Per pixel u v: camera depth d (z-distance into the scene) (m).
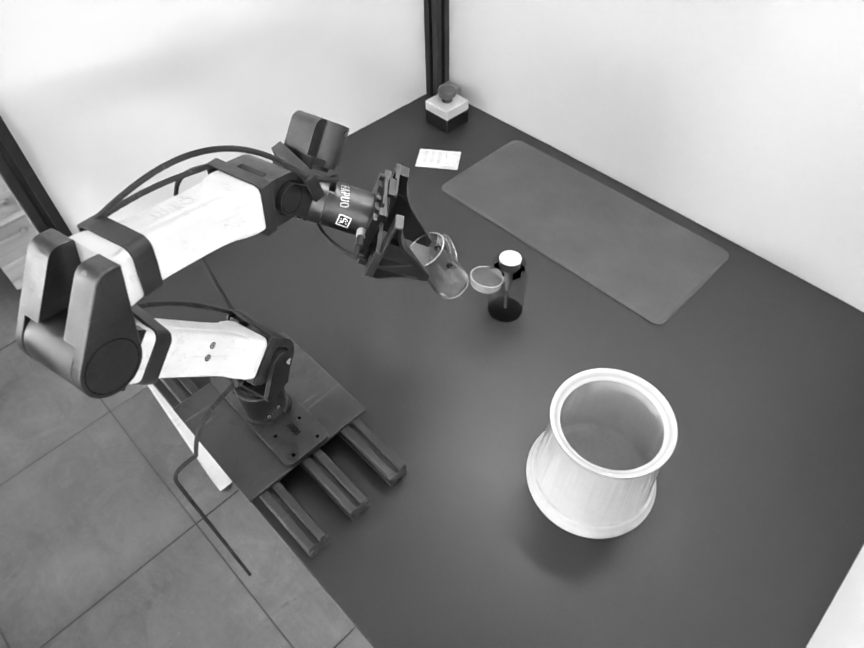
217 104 1.086
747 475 0.831
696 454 0.853
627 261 1.093
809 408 0.896
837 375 0.932
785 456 0.848
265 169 0.652
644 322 1.005
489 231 1.150
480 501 0.815
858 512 0.794
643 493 0.737
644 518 0.790
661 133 1.106
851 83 0.837
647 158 1.158
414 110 1.416
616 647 0.699
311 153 0.698
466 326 1.006
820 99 0.878
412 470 0.846
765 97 0.935
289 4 1.078
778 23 0.862
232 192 0.609
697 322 1.003
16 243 1.776
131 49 0.929
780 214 1.025
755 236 1.083
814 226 0.993
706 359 0.956
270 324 1.015
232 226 0.620
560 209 1.185
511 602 0.733
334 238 1.145
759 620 0.713
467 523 0.797
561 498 0.764
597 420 0.859
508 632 0.712
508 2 1.186
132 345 0.540
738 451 0.854
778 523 0.788
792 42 0.863
